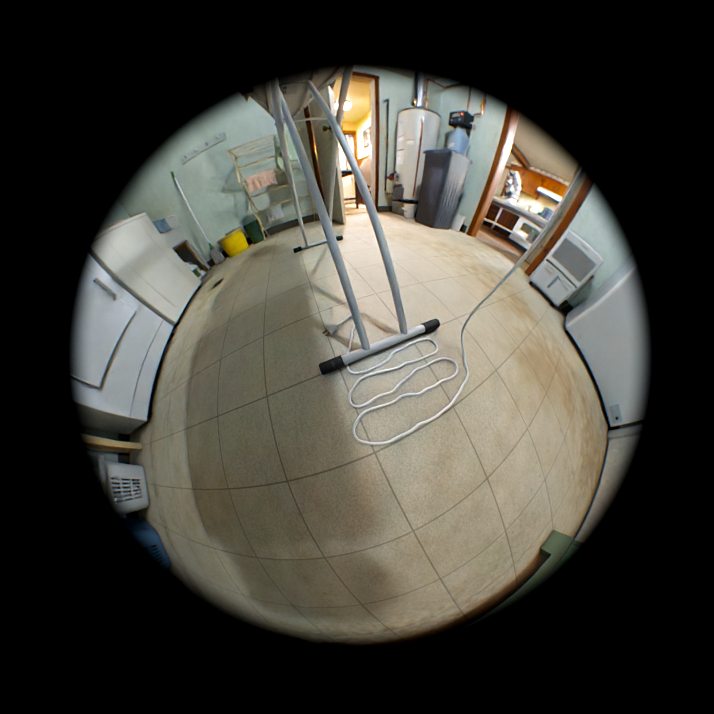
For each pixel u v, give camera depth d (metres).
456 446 0.233
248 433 0.260
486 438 0.229
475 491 0.174
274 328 0.411
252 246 1.097
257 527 0.143
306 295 0.479
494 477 0.179
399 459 0.234
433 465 0.220
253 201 0.787
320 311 0.431
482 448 0.219
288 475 0.220
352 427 0.267
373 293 0.461
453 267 0.574
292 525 0.160
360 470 0.228
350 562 0.115
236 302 0.522
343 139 0.103
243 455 0.232
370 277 0.513
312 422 0.277
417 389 0.301
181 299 0.554
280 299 0.484
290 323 0.415
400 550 0.128
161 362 0.392
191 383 0.325
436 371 0.319
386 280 0.500
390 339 0.335
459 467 0.209
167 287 0.410
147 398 0.232
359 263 0.578
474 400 0.276
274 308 0.461
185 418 0.260
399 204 1.242
